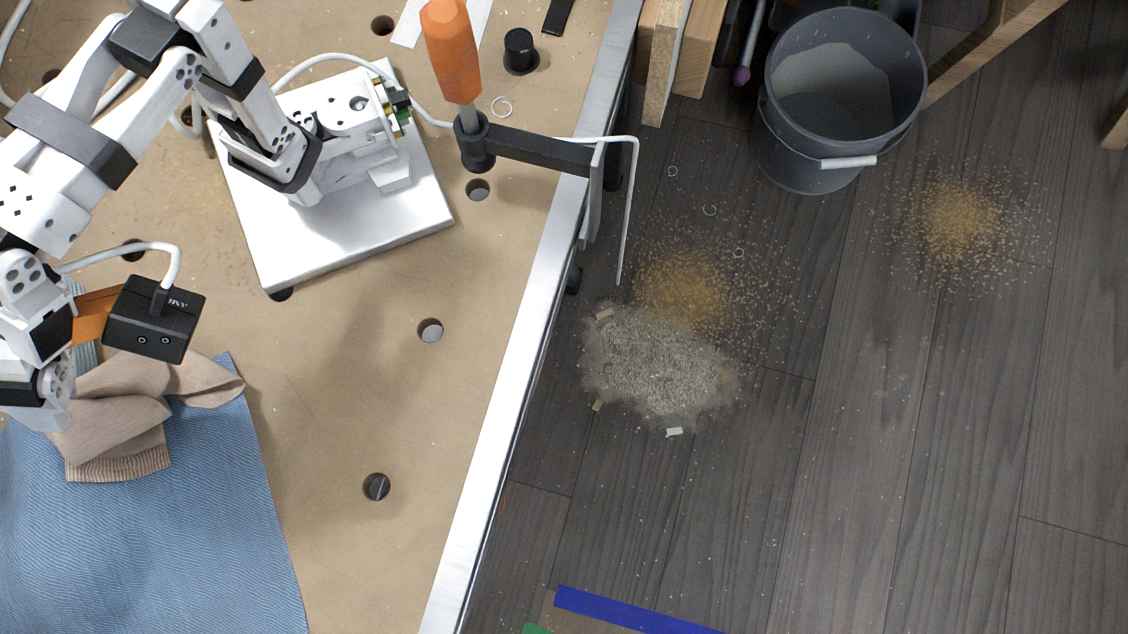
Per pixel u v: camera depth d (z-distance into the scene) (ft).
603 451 5.080
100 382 2.028
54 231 1.476
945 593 4.821
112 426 1.953
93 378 2.035
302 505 2.196
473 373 2.280
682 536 4.936
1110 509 4.926
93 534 1.954
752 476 5.020
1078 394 5.108
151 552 2.049
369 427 2.247
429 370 2.285
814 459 5.038
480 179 2.441
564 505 5.000
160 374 2.149
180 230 2.416
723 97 5.712
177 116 2.516
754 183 5.534
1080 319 5.232
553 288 2.342
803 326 5.262
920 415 5.095
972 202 5.457
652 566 4.895
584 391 5.181
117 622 2.042
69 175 1.480
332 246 2.329
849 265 5.363
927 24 5.818
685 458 5.057
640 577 4.880
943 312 5.265
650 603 4.841
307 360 2.302
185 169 2.468
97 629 2.020
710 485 5.011
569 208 2.407
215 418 2.165
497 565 4.918
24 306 1.491
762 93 4.917
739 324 5.276
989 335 5.218
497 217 2.403
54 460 1.998
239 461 2.140
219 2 1.574
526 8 2.588
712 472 5.031
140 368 2.133
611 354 5.230
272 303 2.349
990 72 5.706
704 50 2.593
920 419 5.089
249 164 2.094
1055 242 5.370
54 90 1.542
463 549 2.156
